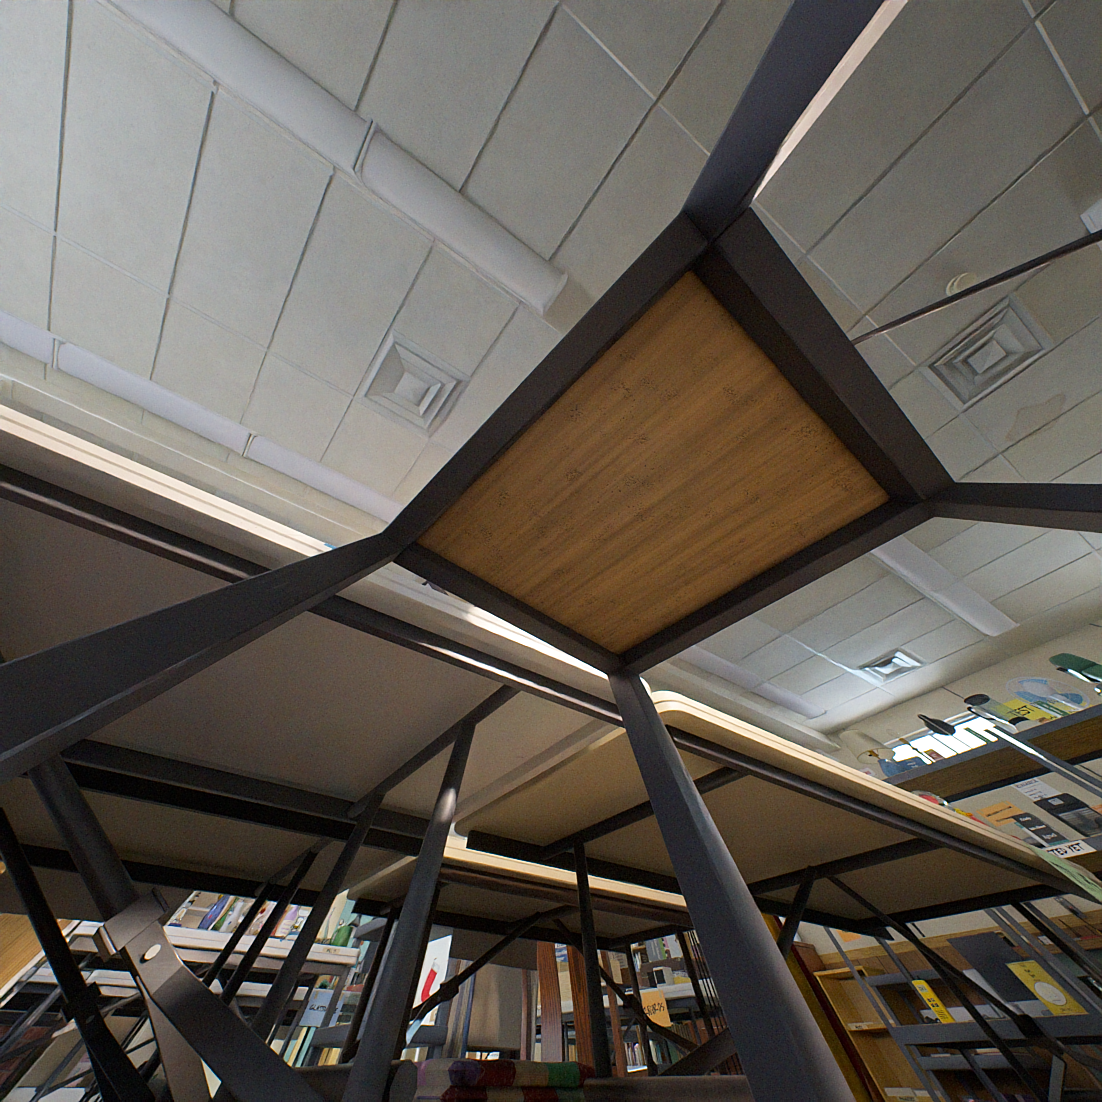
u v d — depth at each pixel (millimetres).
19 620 385
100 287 1689
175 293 1701
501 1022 1377
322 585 172
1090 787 1343
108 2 1240
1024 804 2510
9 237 1591
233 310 1737
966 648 3019
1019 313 1727
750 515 287
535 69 1323
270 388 1928
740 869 799
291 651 410
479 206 1528
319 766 555
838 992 2515
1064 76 1330
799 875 729
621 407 242
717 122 1393
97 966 1261
